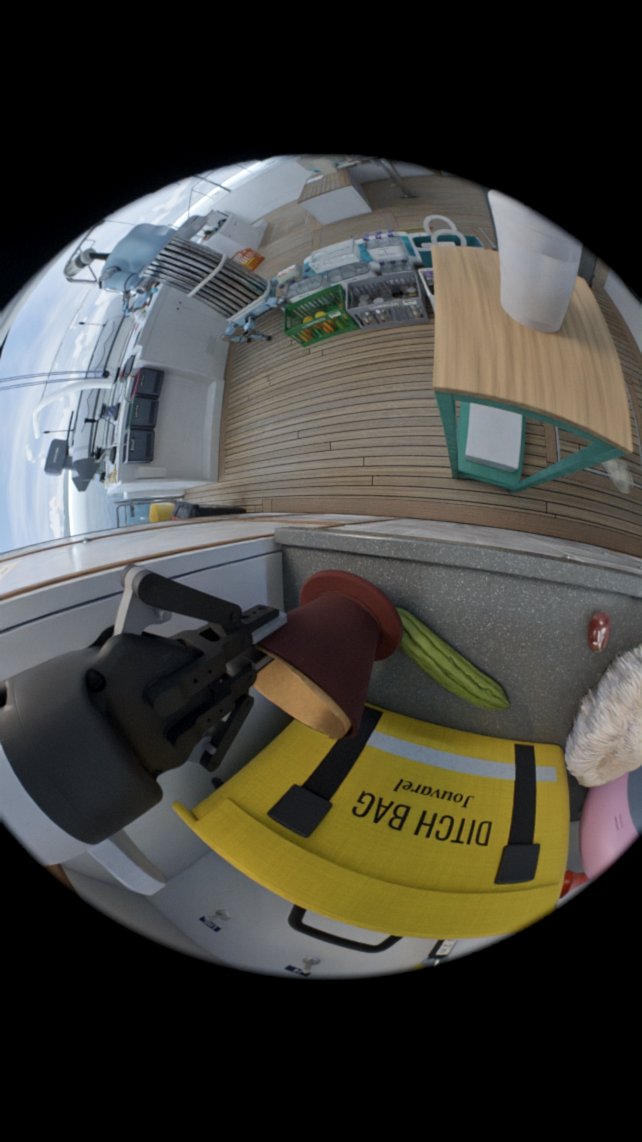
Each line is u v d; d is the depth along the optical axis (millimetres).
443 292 154
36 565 145
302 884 64
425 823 119
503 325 138
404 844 101
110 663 57
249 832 108
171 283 475
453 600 216
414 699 258
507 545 310
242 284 694
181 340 1036
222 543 245
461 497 941
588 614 138
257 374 1340
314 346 1087
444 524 734
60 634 96
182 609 86
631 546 478
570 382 120
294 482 1373
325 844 108
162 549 224
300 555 300
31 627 74
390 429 1028
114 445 1039
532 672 178
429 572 224
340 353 1029
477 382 190
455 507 966
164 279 418
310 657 135
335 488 1250
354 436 1128
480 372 183
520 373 156
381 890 55
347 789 168
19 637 63
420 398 912
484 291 122
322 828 124
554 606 160
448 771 174
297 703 206
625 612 108
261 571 288
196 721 86
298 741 227
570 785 126
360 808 145
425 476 1004
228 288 689
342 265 557
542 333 111
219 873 140
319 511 1329
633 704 54
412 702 260
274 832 113
